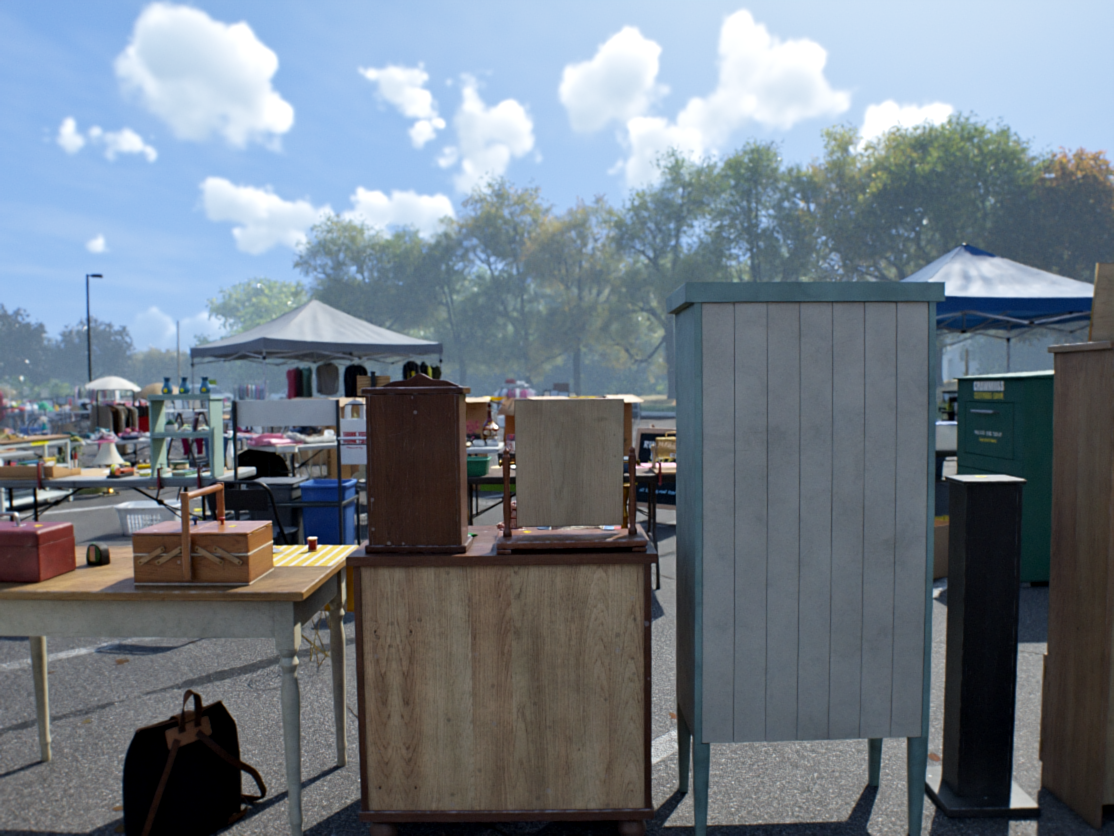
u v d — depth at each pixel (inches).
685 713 89.94
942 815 89.07
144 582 83.95
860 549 83.28
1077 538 88.71
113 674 137.44
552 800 83.56
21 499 334.57
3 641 155.02
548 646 82.85
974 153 1255.09
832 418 82.74
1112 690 84.11
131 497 375.23
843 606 83.52
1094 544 85.71
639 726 83.25
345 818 90.80
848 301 82.25
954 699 92.14
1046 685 94.38
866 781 97.76
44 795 94.62
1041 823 86.32
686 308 86.83
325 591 96.95
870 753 96.51
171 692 129.39
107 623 83.73
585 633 82.81
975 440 210.71
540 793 83.52
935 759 102.85
